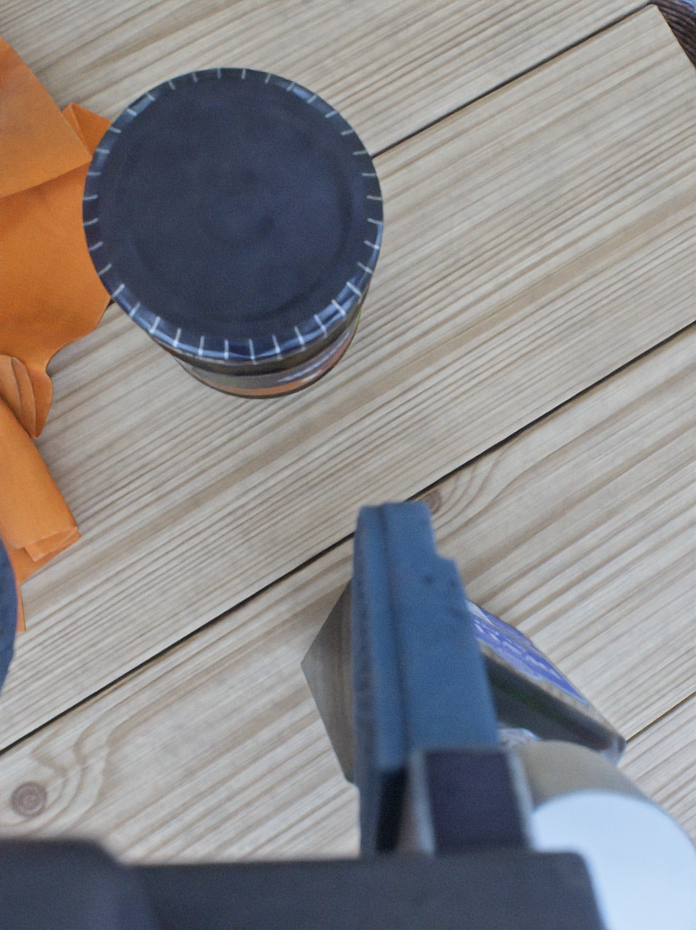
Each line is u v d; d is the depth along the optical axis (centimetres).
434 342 28.6
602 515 28.9
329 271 18.3
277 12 28.6
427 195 28.9
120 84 27.9
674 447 29.3
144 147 18.1
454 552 28.3
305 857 5.2
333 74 28.7
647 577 28.9
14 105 26.3
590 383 29.2
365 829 7.7
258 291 18.2
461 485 28.4
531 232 29.2
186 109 18.2
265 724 27.3
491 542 28.4
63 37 27.8
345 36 28.9
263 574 27.5
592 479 28.9
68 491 27.0
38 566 26.4
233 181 18.2
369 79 28.9
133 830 26.6
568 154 29.5
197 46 28.3
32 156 26.1
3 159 25.8
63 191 27.4
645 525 29.0
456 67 29.2
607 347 29.2
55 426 27.1
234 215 18.2
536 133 29.4
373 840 7.4
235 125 18.4
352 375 28.2
